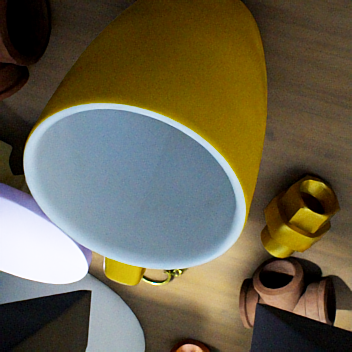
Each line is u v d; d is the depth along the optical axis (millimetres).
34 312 117
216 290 518
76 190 347
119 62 300
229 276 505
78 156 353
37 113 451
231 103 302
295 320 129
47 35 395
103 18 394
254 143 311
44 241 436
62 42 411
